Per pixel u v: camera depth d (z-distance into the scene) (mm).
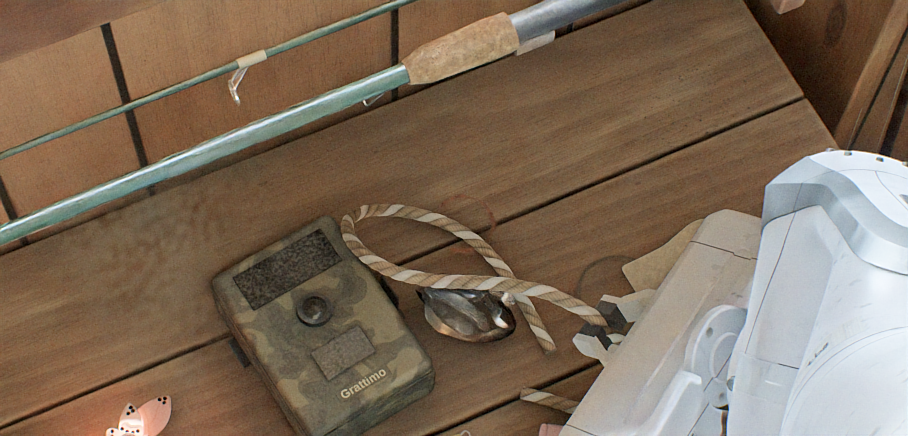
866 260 669
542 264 1236
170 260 1235
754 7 1401
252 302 1158
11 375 1194
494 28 913
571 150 1281
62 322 1213
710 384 1015
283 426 1177
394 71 907
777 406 828
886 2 1190
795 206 831
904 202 749
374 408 1142
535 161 1276
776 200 848
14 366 1197
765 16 1387
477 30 912
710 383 1015
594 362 1203
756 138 1286
